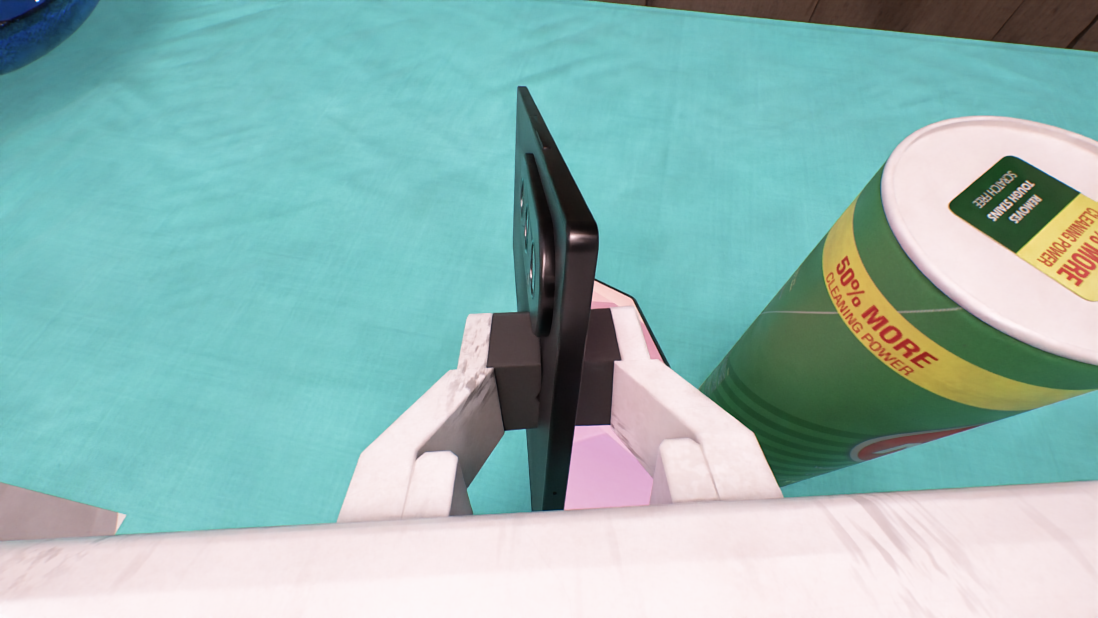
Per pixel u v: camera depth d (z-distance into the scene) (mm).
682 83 400
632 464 128
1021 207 101
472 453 78
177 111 389
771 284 296
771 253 309
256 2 474
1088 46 605
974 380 98
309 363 272
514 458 244
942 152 110
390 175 349
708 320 284
